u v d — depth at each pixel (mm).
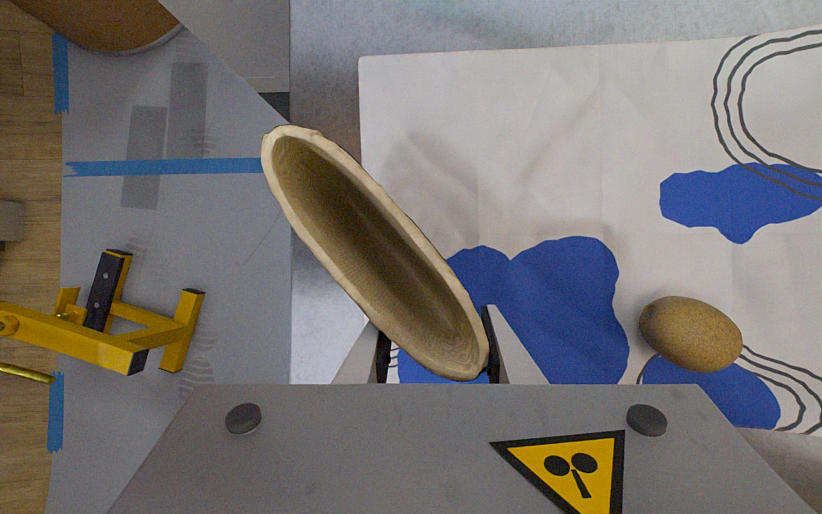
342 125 311
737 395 284
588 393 83
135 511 65
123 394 1341
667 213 291
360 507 64
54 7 1146
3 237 1325
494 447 72
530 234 297
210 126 1343
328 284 308
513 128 300
